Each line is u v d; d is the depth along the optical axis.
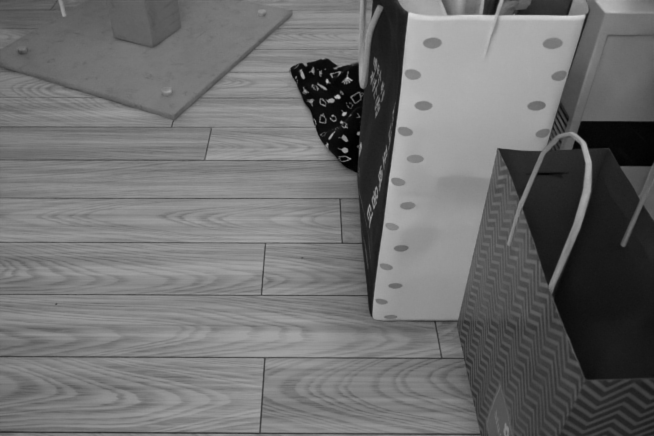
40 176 0.994
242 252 0.868
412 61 0.552
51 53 1.274
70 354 0.742
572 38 0.541
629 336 0.562
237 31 1.346
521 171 0.620
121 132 1.085
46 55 1.268
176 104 1.130
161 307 0.795
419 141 0.599
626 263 0.570
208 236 0.892
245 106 1.146
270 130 1.088
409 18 0.533
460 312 0.755
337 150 1.001
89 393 0.703
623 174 0.574
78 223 0.913
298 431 0.668
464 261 0.704
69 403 0.694
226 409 0.688
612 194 0.593
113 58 1.258
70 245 0.879
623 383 0.417
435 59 0.549
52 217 0.922
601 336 0.616
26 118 1.118
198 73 1.212
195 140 1.067
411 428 0.671
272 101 1.158
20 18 1.423
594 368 0.634
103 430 0.670
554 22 0.533
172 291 0.815
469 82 0.562
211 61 1.248
